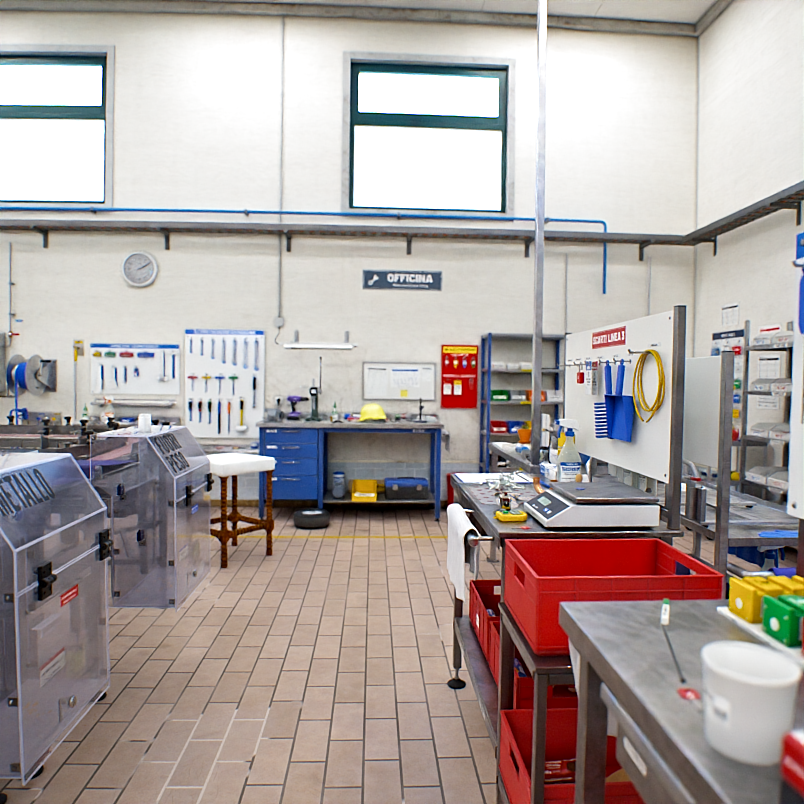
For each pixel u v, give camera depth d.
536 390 3.204
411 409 6.168
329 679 2.602
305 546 4.698
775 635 0.893
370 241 6.086
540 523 1.681
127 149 5.930
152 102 5.926
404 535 5.078
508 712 1.544
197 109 5.951
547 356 6.219
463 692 2.506
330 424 5.483
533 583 1.270
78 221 5.690
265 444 5.502
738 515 1.913
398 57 6.018
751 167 5.306
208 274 6.016
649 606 1.056
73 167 5.987
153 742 2.113
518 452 3.672
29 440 4.004
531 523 1.680
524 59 6.097
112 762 1.991
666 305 6.264
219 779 1.922
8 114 5.915
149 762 1.999
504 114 6.167
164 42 5.910
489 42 6.073
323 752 2.080
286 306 6.066
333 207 6.055
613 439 2.023
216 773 1.952
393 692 2.499
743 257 5.430
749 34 5.309
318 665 2.730
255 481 6.108
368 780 1.934
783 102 4.866
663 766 0.683
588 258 6.204
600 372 2.147
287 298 6.064
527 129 6.125
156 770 1.958
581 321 6.224
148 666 2.682
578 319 6.222
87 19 5.863
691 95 6.198
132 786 1.874
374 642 2.983
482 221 6.135
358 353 6.120
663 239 5.984
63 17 5.850
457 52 6.061
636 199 6.208
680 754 0.642
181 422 6.055
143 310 5.996
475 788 1.901
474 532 1.723
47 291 5.941
